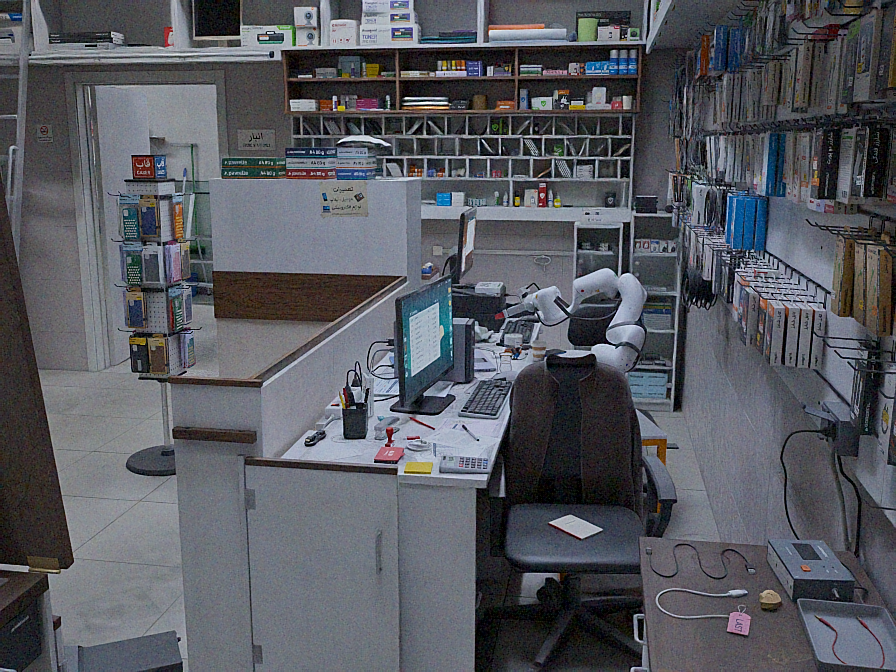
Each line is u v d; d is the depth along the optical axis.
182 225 4.551
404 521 2.529
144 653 2.109
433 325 3.142
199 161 9.702
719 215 3.677
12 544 1.601
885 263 1.507
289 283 4.522
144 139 7.306
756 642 1.530
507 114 5.575
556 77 5.379
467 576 2.530
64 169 6.328
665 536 3.851
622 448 3.069
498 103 5.592
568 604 2.977
